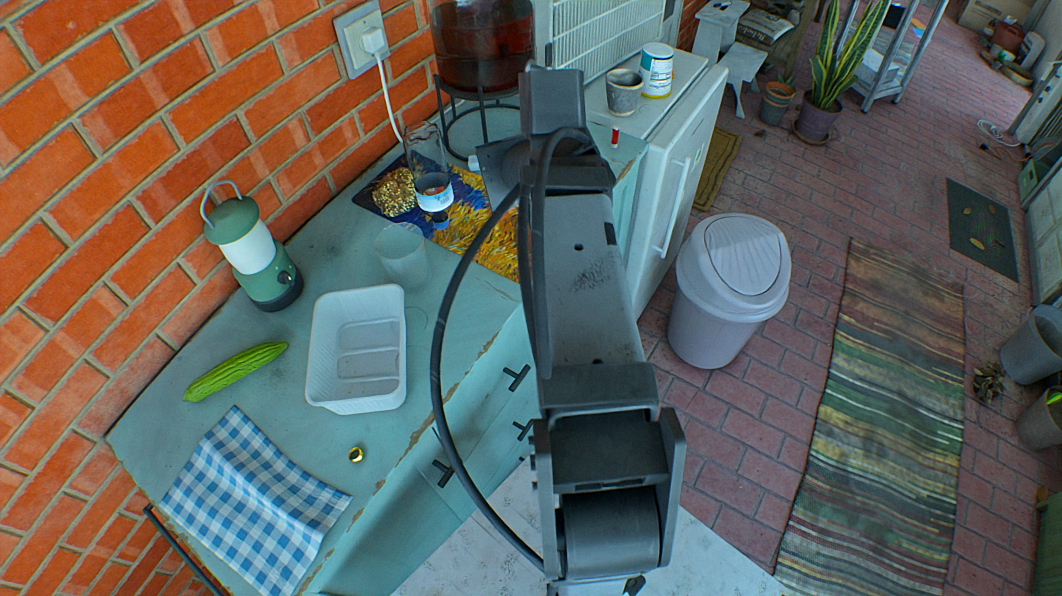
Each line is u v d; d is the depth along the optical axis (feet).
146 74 1.662
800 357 5.591
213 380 2.227
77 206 1.642
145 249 2.039
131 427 2.190
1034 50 9.849
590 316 1.008
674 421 0.849
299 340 2.479
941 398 5.202
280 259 2.410
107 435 2.159
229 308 2.598
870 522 4.486
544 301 0.875
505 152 1.720
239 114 2.192
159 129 1.841
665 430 0.870
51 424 1.851
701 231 4.533
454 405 2.518
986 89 9.689
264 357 2.340
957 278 6.255
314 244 2.842
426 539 3.180
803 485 4.739
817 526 4.501
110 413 2.164
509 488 2.274
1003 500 4.480
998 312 5.920
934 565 4.161
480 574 2.060
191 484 2.029
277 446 2.164
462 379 2.362
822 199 7.072
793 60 8.059
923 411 5.130
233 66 2.020
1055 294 5.498
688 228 6.692
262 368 2.389
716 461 4.953
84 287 1.810
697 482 4.840
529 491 2.266
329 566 2.036
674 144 3.476
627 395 0.874
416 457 2.382
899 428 5.033
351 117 2.871
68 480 2.029
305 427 2.219
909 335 5.709
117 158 1.721
